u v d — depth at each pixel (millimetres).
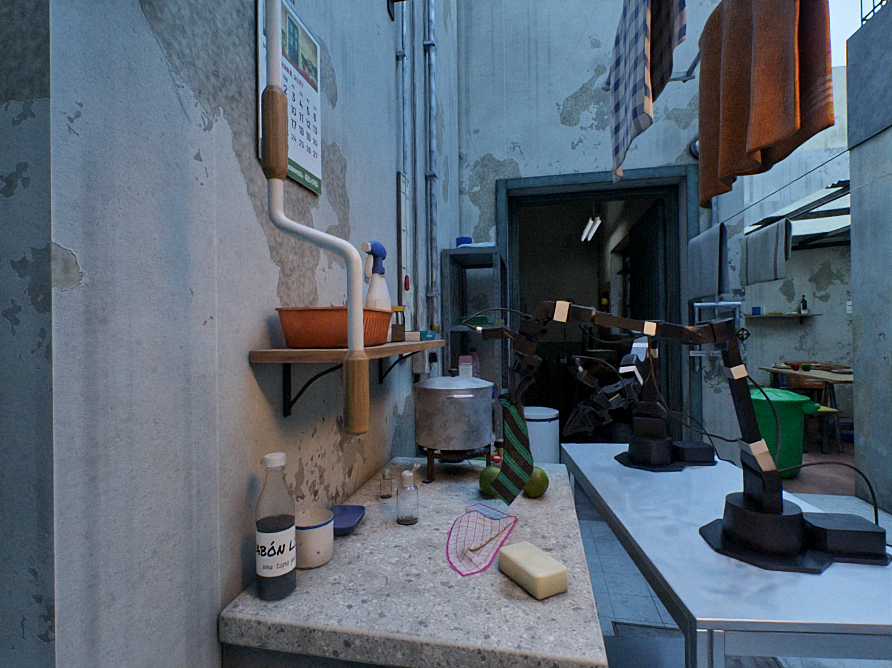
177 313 644
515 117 2965
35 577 481
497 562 852
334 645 671
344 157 1217
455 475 1369
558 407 6941
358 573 819
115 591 544
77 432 502
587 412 1193
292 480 938
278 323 895
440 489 1249
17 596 486
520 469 996
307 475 999
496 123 2990
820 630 661
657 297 3058
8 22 490
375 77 1463
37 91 482
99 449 527
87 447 513
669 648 1495
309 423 1011
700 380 2728
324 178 1100
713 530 943
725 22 986
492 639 639
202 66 699
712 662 673
